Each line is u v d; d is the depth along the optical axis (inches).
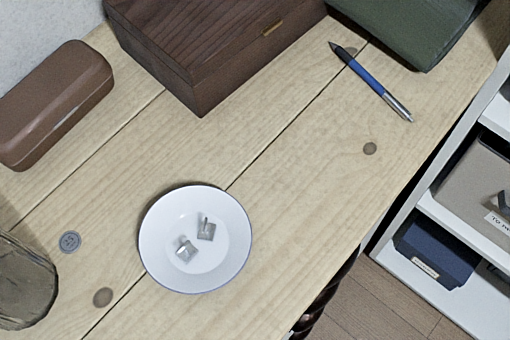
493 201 32.29
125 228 19.34
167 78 20.99
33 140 19.51
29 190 20.16
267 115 21.49
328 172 20.22
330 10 24.13
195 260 18.39
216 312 17.83
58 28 22.37
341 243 18.87
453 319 48.53
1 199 20.00
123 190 20.07
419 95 21.79
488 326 48.00
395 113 21.40
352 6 21.79
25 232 19.34
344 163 20.38
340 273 21.62
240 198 19.80
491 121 25.77
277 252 18.78
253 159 20.62
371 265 54.13
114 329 17.62
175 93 21.60
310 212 19.46
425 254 47.52
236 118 21.46
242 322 17.65
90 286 18.33
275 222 19.31
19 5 19.91
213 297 18.07
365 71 21.97
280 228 19.20
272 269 18.49
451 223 36.75
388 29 21.45
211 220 19.08
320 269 18.44
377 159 20.43
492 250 35.72
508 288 49.62
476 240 36.10
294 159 20.52
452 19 22.10
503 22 23.63
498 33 23.32
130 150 20.88
